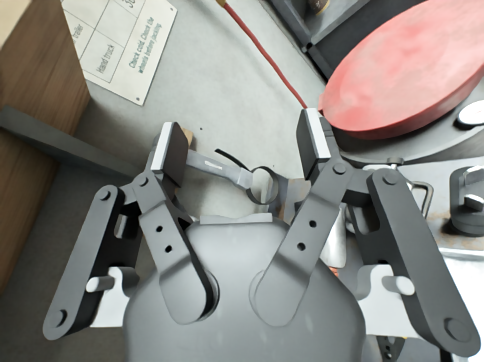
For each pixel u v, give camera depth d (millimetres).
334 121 567
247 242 62
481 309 255
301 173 731
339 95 569
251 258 59
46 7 147
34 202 241
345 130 534
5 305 244
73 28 304
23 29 133
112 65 337
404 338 305
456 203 170
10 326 245
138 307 57
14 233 218
